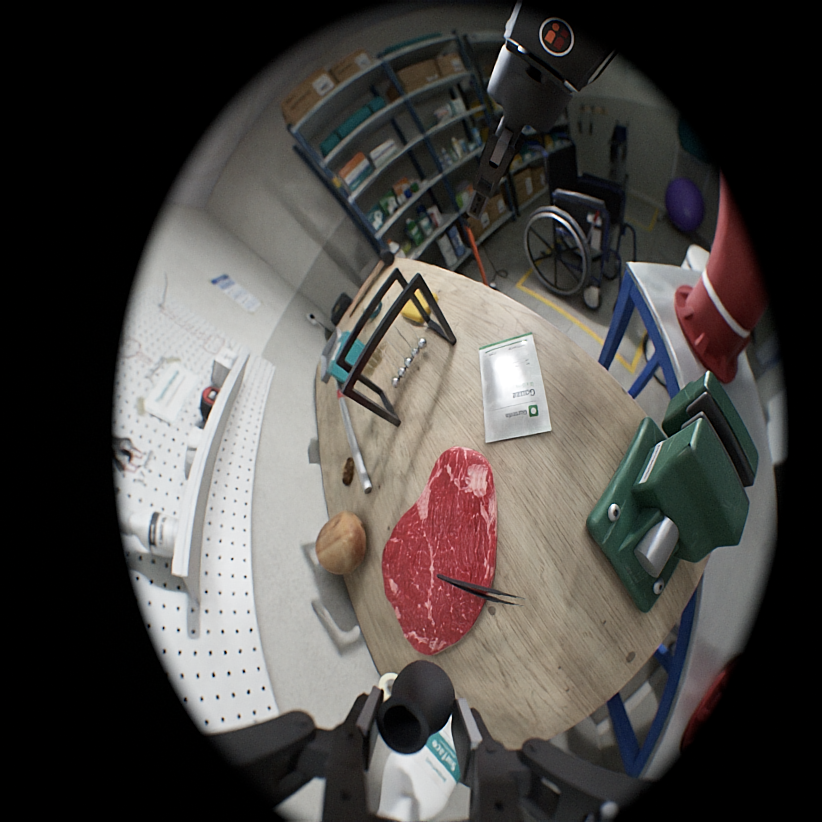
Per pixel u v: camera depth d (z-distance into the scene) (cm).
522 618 16.9
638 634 8.5
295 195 60.7
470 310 32.4
